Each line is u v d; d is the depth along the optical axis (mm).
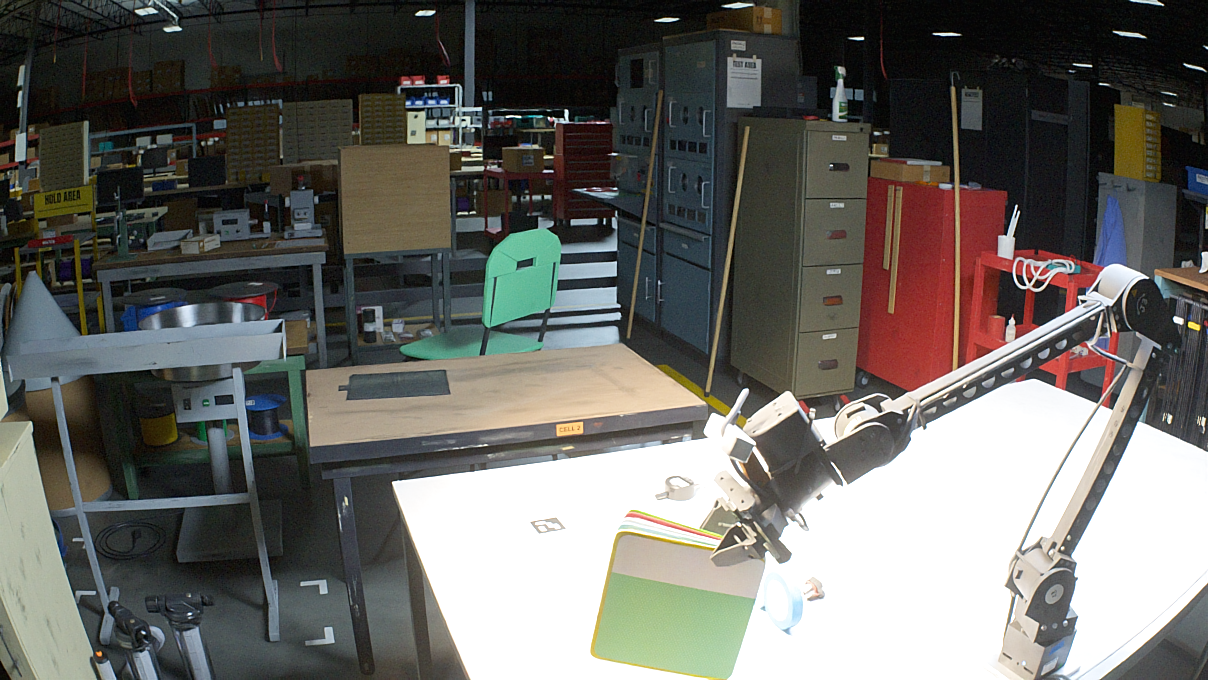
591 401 2357
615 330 6025
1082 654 1066
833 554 1456
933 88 5813
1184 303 2477
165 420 3251
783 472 967
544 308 3099
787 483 958
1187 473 1651
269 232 4806
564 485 1749
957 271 3986
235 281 5832
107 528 2884
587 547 1494
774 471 951
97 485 3069
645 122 5482
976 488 1695
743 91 4703
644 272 5870
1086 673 1018
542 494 1705
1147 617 1114
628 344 5674
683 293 5301
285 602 2562
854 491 1709
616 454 1911
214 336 2315
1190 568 1225
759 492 954
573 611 1290
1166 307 889
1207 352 2471
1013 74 5025
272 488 3400
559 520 1594
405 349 3060
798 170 3976
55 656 1443
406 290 6294
